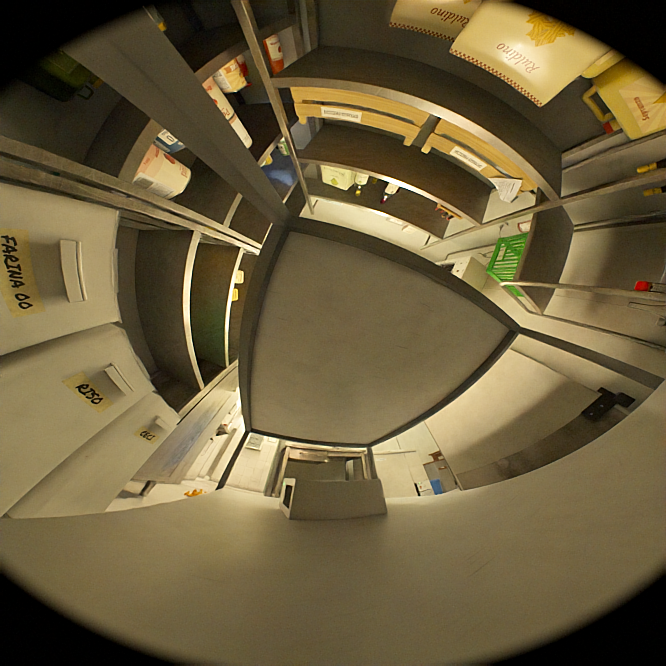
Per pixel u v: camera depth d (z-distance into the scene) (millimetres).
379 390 653
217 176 255
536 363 391
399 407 742
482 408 573
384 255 364
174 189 141
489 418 494
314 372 593
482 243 908
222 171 78
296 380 619
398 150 262
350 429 886
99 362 118
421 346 533
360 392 658
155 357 563
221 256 595
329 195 672
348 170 390
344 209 1253
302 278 420
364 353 546
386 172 353
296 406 726
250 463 1841
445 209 518
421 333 506
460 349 545
